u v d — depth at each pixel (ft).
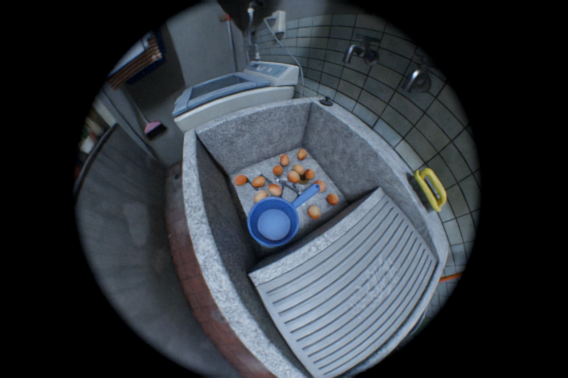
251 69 1.611
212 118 1.216
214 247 0.454
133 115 1.639
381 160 0.754
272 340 0.262
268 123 1.169
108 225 0.878
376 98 0.693
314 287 0.512
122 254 0.976
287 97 1.433
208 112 1.112
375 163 0.824
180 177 3.898
